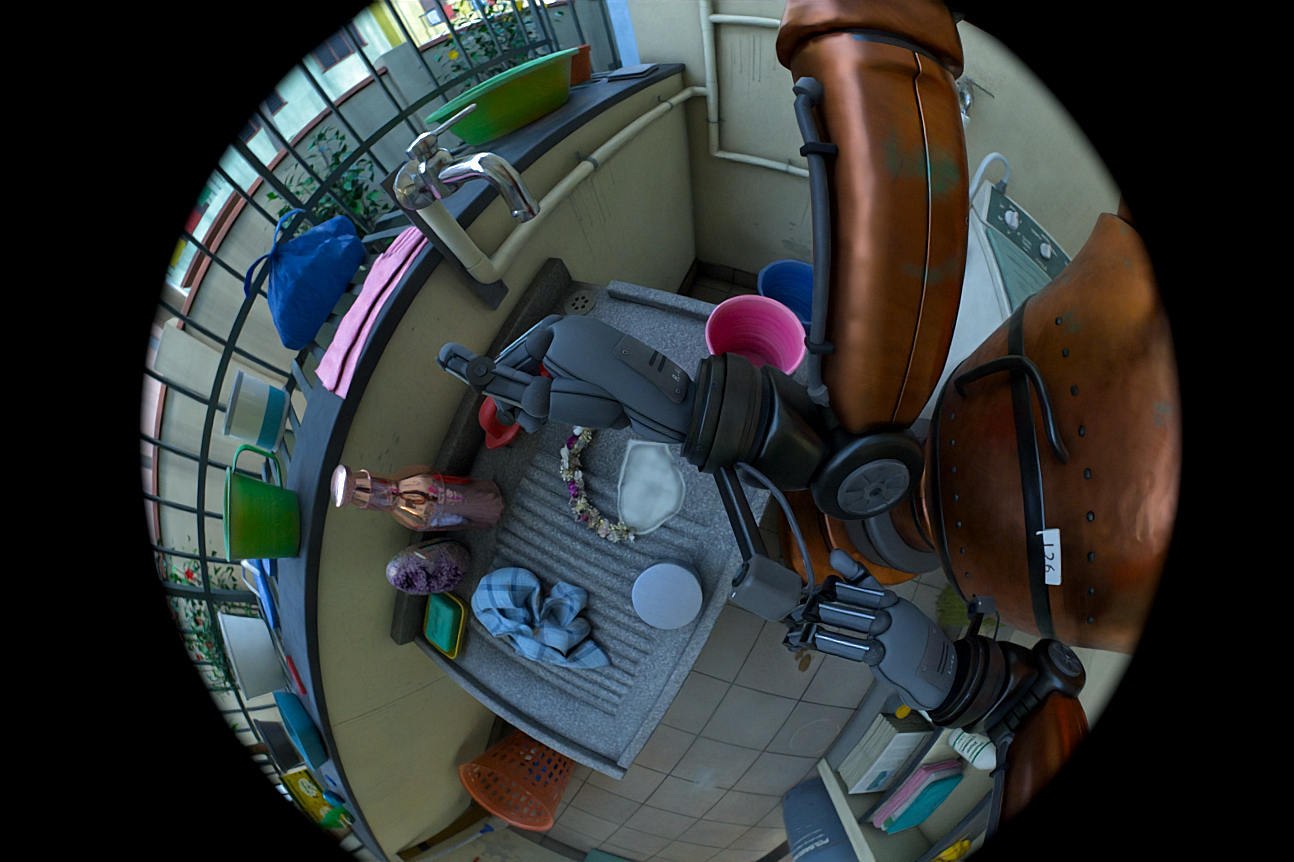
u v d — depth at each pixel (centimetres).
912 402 10.8
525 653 32.0
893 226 6.8
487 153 14.0
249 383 16.6
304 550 18.2
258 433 19.1
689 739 83.2
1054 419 8.2
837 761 63.0
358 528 27.2
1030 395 11.3
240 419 15.0
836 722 76.1
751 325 37.7
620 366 13.2
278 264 15.1
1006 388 14.1
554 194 35.4
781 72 34.7
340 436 22.2
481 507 35.5
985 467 16.3
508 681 35.3
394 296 23.8
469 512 33.1
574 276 55.5
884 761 46.1
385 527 32.1
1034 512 10.2
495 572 36.3
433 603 36.5
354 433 24.8
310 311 23.4
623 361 13.3
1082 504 5.8
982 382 17.7
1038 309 10.3
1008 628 45.2
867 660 10.8
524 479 43.0
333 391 21.6
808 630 14.0
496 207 31.3
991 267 31.7
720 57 35.6
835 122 5.5
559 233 45.5
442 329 33.2
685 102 53.2
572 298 49.9
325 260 21.7
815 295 10.2
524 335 14.5
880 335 9.4
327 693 16.4
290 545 16.9
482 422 37.8
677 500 39.7
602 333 13.8
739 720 83.4
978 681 6.9
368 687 26.0
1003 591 12.8
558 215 42.9
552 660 32.3
